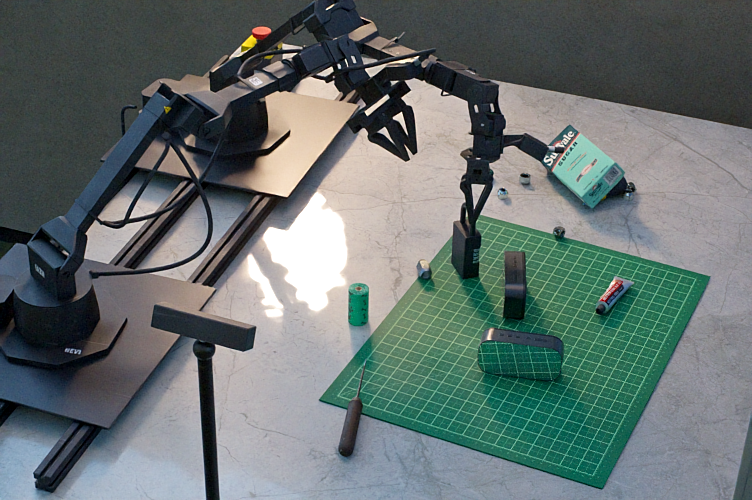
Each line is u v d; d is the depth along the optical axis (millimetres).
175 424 2220
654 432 2221
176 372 2324
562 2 3315
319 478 2128
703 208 2758
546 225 2697
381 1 3476
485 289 2521
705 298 2514
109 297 2409
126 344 2321
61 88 3943
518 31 3392
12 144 4106
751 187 2826
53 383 2236
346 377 2317
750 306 2497
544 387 2304
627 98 3381
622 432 2216
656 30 3268
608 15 3291
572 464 2155
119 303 2412
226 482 2117
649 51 3301
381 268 2573
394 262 2589
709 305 2497
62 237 2267
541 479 2132
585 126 3012
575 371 2338
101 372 2261
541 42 3385
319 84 3143
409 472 2142
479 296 2504
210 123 2305
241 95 2365
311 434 2208
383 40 2567
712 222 2717
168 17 3707
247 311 2462
